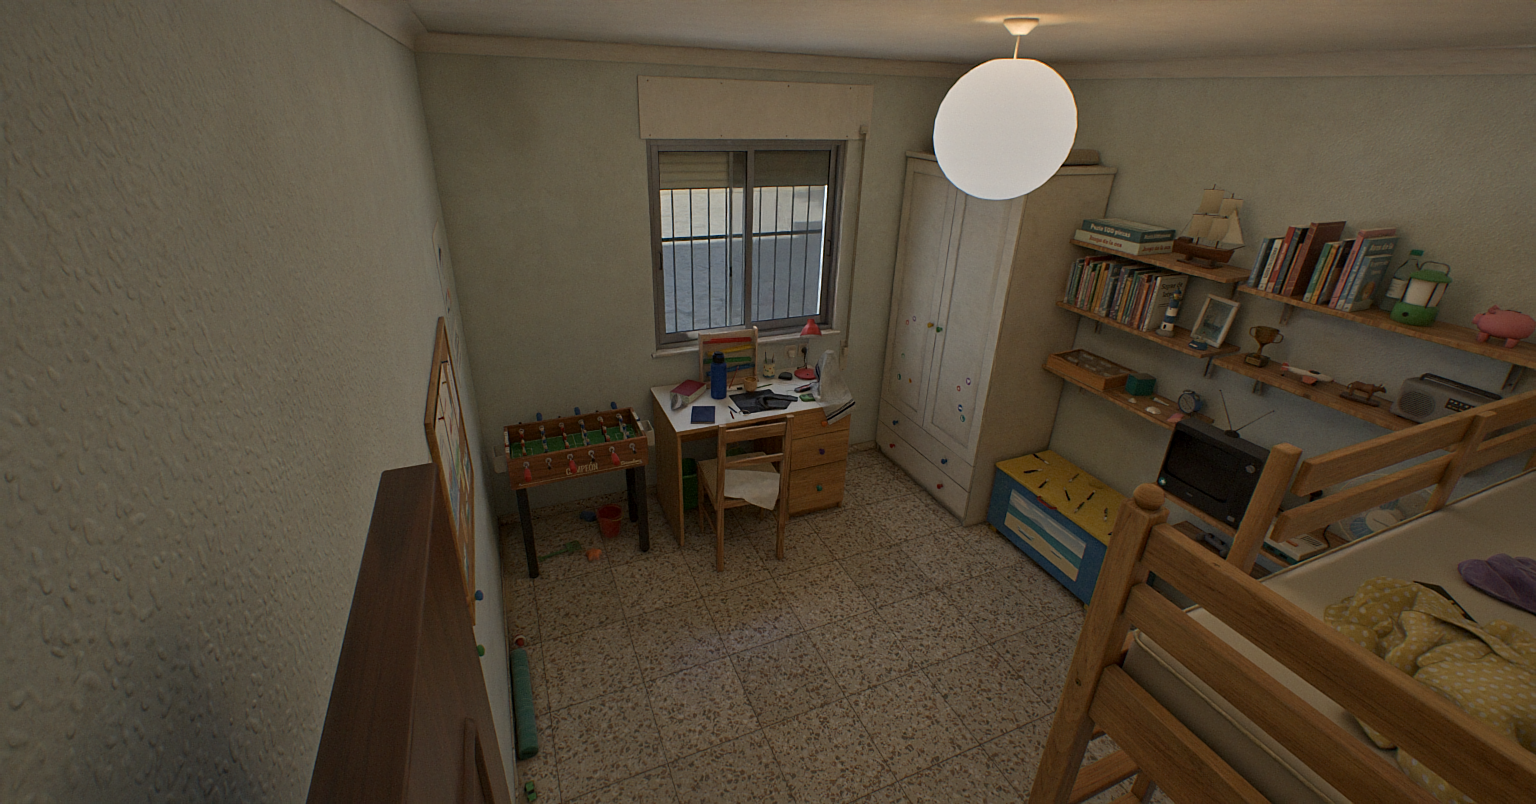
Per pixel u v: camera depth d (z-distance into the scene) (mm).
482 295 3195
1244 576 979
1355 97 2297
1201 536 2958
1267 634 939
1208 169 2797
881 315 4240
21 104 310
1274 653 934
